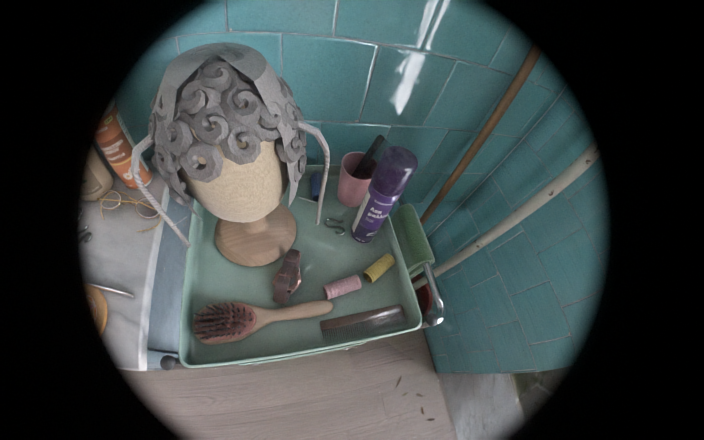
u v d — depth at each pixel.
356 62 0.359
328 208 0.487
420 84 0.412
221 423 0.816
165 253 0.386
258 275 0.391
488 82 0.424
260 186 0.231
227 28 0.277
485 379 1.086
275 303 0.374
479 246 0.501
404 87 0.413
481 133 0.502
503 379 1.098
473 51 0.364
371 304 0.402
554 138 0.503
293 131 0.223
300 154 0.236
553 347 0.527
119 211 0.355
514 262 0.655
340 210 0.490
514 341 0.656
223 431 0.802
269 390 0.918
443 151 0.588
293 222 0.442
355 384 0.990
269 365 0.967
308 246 0.435
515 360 0.648
